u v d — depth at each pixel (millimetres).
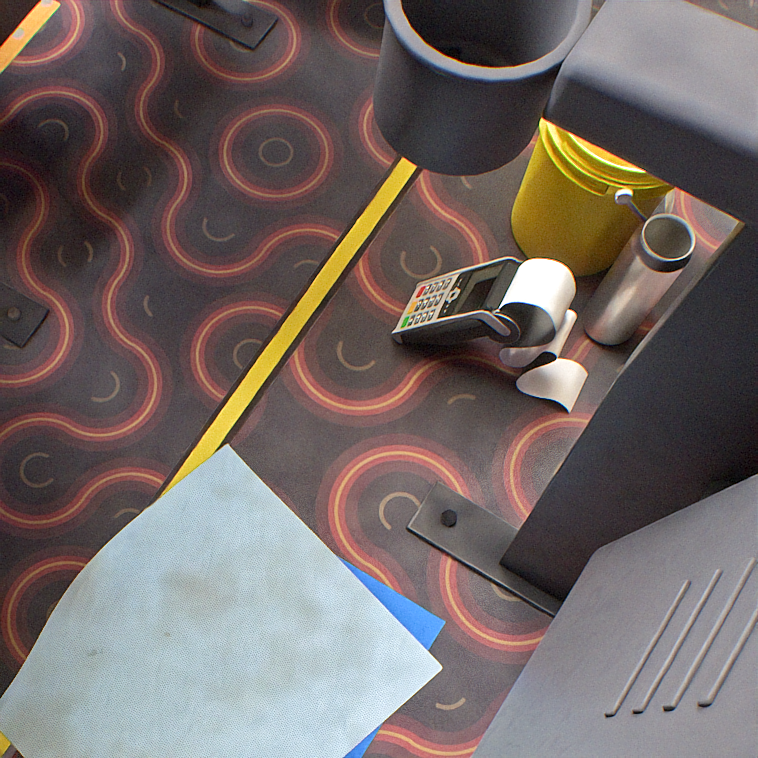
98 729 1004
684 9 433
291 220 1287
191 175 1301
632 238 943
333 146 1309
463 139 498
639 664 535
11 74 1335
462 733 1004
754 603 453
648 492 742
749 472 648
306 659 1017
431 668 1016
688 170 445
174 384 1242
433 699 1011
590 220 992
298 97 1324
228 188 1297
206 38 1345
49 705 1009
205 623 1026
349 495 1054
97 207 1293
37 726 1005
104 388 1242
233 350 1251
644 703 500
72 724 1007
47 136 1315
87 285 1270
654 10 435
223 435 1065
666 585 574
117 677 1016
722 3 1178
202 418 1233
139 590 1033
